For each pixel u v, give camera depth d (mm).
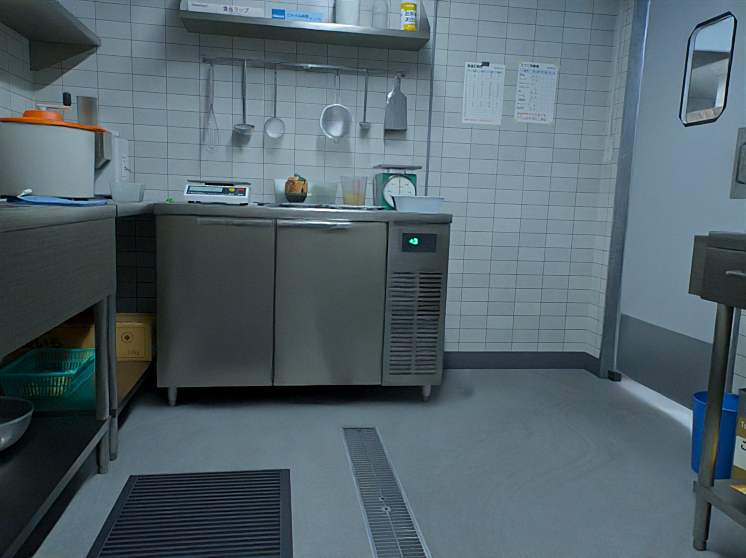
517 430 2434
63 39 2680
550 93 3147
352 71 2979
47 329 1353
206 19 2615
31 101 2753
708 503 1624
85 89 2808
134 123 2859
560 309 3326
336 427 2387
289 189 2661
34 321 1281
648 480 2044
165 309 2424
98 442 1916
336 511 1754
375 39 2816
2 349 1138
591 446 2307
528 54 3102
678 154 2709
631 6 3015
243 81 2869
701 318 2544
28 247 1244
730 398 2178
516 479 2004
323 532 1644
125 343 2548
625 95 3031
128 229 2921
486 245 3210
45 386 2061
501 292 3259
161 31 2823
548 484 1979
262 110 2939
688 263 2629
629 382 3173
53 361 2349
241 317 2475
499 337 3294
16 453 1654
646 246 2924
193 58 2860
